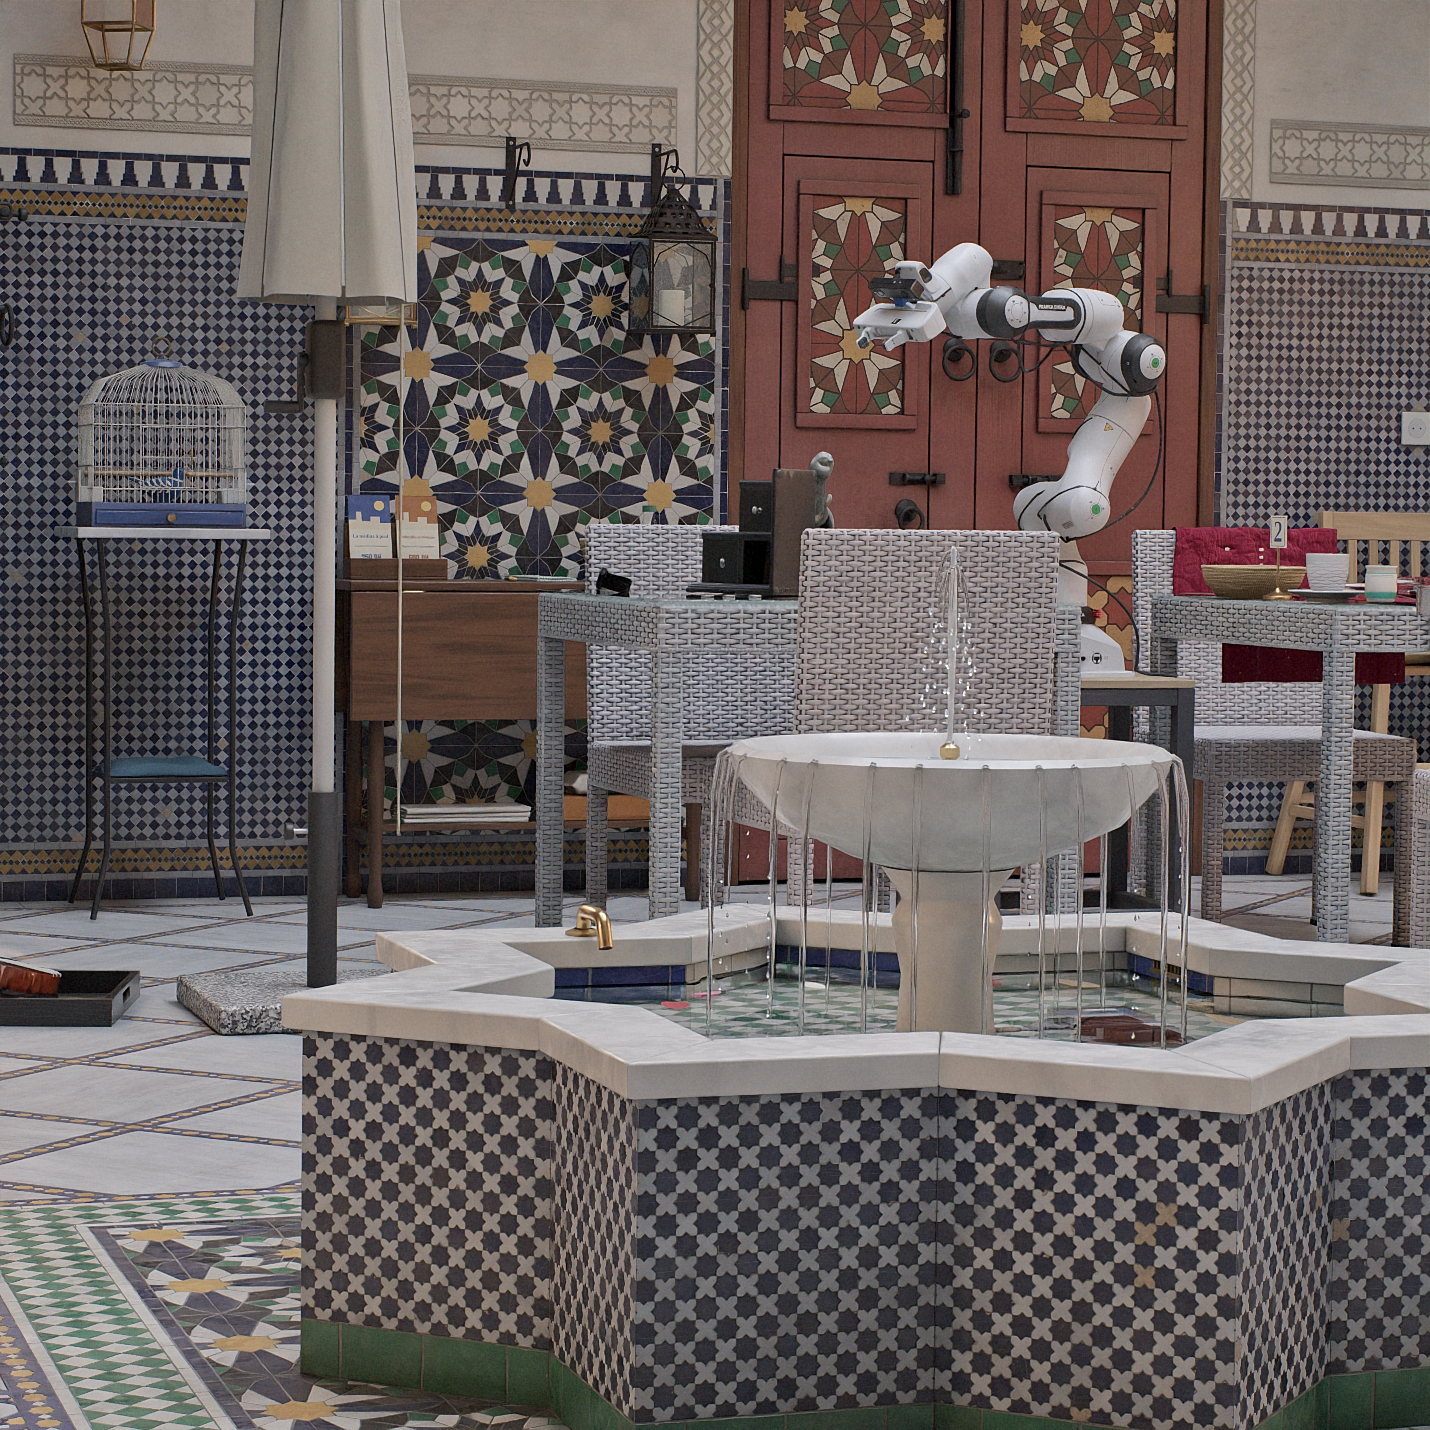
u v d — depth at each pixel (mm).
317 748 6333
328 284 6154
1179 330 8966
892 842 3758
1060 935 4398
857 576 5967
